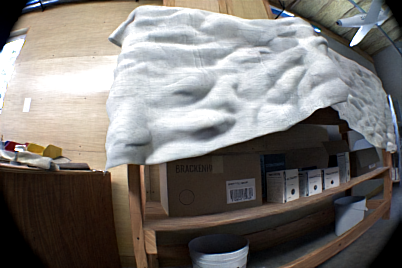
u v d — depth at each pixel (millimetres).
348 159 1060
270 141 1474
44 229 237
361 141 1445
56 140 1020
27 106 972
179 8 724
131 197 541
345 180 973
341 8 1724
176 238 1109
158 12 685
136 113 508
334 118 1402
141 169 1032
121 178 1109
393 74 2258
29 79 1015
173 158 512
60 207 339
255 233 1175
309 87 633
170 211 685
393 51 2150
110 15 1342
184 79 574
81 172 533
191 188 733
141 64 584
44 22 1131
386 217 985
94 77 1198
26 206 197
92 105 1154
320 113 1232
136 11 679
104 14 1328
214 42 691
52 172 328
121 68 570
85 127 1108
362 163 1062
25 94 984
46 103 1041
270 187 879
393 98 2015
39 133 981
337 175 936
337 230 1148
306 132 1614
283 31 707
